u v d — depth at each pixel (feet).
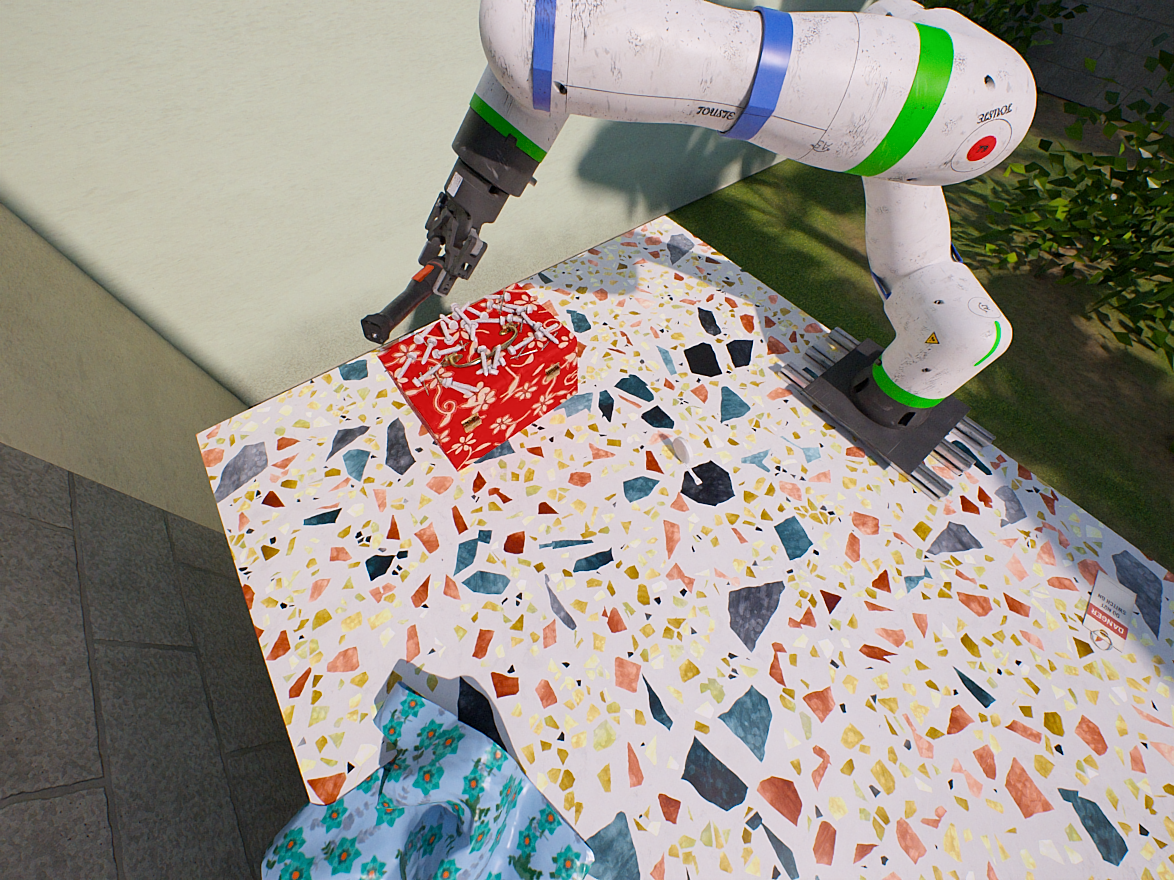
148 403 3.538
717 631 2.137
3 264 2.843
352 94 4.134
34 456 2.220
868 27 1.136
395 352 2.366
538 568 2.287
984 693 2.007
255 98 3.723
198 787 1.987
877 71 1.147
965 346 2.103
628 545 2.365
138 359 3.799
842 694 1.997
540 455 2.661
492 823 1.567
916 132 1.242
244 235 4.379
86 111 3.174
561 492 2.529
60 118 3.117
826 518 2.475
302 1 3.491
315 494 2.487
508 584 2.239
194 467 3.625
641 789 1.794
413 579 2.241
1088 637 2.147
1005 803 1.784
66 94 3.059
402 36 4.061
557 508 2.474
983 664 2.074
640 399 2.913
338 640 2.076
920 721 1.943
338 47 3.831
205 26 3.258
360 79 4.092
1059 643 2.130
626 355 3.127
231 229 4.274
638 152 6.941
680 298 3.477
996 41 1.228
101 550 2.273
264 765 2.428
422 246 5.725
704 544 2.377
